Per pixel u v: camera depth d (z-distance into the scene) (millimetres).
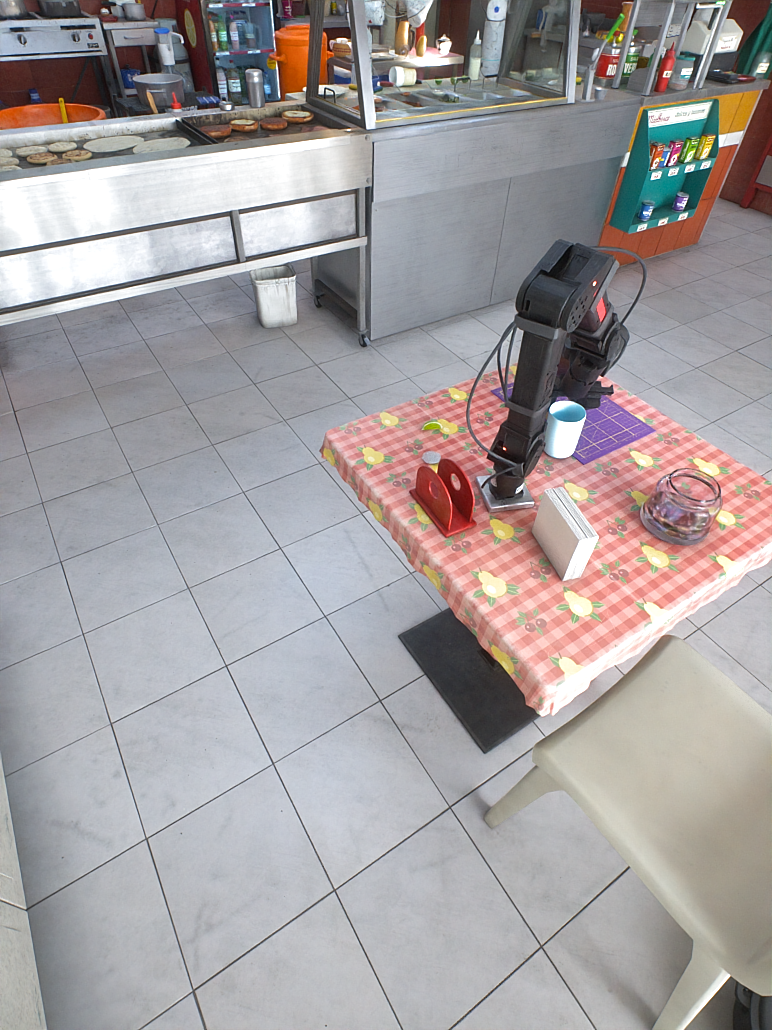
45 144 2124
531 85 2827
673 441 1204
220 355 2791
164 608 1767
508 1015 1127
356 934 1213
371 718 1540
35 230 1827
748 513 1060
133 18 4474
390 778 1433
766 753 1066
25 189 1748
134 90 4741
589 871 1303
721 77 3157
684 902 897
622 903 1261
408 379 2684
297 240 2366
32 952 1086
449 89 2859
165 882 1267
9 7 4147
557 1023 1121
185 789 1403
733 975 848
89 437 2331
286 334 2948
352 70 3403
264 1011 1122
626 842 948
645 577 949
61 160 1912
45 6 4275
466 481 974
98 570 1862
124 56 5008
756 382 2742
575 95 2792
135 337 2887
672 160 3090
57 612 1747
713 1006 1144
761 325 3143
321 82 3659
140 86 3311
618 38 4455
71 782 1408
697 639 1737
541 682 814
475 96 2807
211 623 1734
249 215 2198
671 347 2952
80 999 1128
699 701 1125
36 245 1885
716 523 1040
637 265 3664
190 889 1260
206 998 1134
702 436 2438
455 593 939
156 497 2101
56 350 2784
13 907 1090
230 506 2079
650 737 1075
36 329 2918
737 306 3296
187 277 2193
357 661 1657
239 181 2064
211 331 2951
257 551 1934
